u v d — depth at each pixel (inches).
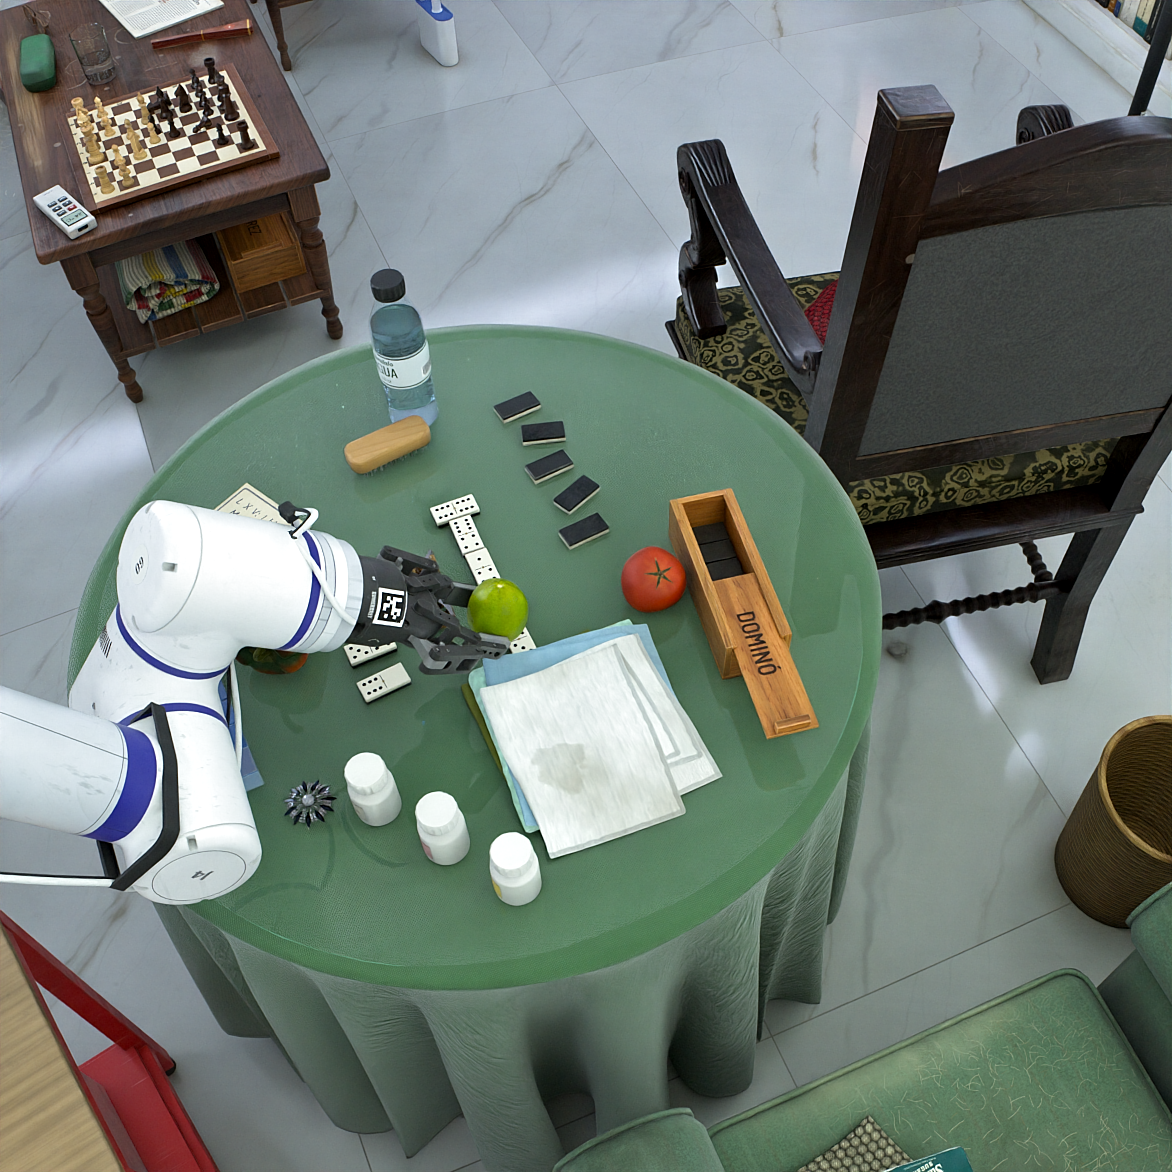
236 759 36.99
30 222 79.00
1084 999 52.17
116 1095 61.35
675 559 46.69
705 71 115.21
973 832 75.32
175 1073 67.88
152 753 33.69
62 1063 44.82
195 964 55.96
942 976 70.88
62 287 99.91
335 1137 66.30
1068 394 56.44
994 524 66.40
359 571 37.82
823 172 107.11
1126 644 82.19
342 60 116.54
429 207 104.34
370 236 102.43
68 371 94.80
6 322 97.90
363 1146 66.09
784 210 104.26
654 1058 51.14
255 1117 66.76
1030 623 82.93
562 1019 49.47
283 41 112.97
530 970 40.78
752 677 44.05
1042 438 59.24
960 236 45.05
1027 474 65.44
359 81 114.54
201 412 92.29
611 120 110.86
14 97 86.87
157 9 92.39
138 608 34.14
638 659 45.84
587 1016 46.00
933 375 52.77
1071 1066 50.27
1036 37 120.10
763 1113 50.24
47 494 88.44
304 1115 66.86
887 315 47.99
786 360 56.61
